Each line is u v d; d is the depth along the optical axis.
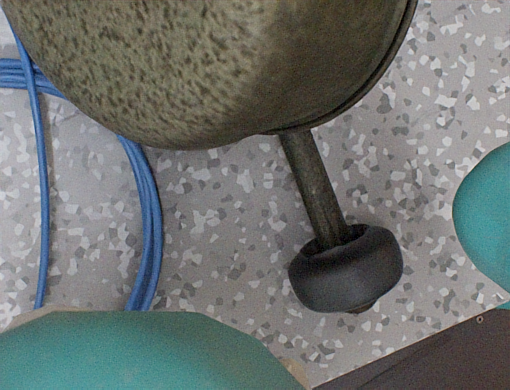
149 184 0.231
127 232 0.241
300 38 0.162
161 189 0.243
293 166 0.227
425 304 0.252
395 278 0.225
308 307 0.230
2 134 0.237
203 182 0.244
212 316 0.244
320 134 0.249
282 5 0.156
